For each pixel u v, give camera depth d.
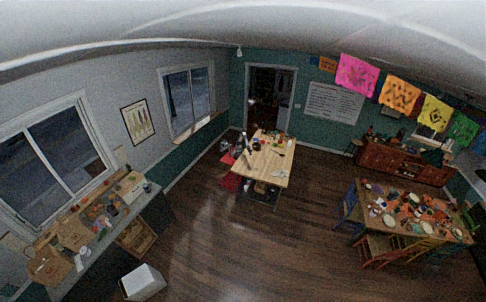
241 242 2.154
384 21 0.212
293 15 0.366
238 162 2.473
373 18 0.220
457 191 2.083
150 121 2.189
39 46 0.227
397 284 1.266
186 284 1.579
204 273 1.732
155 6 0.262
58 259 0.730
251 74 6.036
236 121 5.016
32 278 0.467
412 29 0.185
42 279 0.543
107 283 1.135
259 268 1.817
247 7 0.318
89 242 1.111
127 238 1.506
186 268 1.765
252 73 6.101
